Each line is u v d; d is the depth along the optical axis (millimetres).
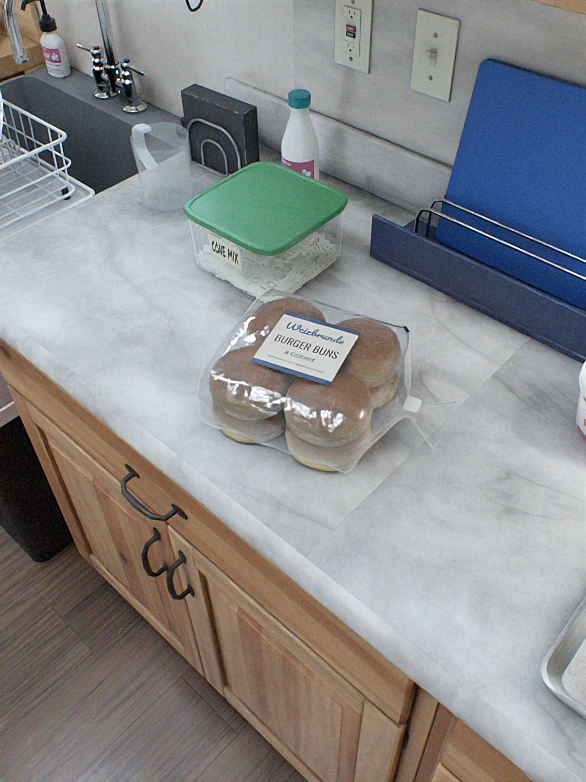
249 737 1523
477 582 756
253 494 837
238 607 1068
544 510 815
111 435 1017
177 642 1477
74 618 1713
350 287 1094
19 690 1600
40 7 1706
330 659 897
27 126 1768
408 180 1193
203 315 1056
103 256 1159
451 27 1003
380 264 1132
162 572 1190
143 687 1599
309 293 1086
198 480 855
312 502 828
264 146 1394
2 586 1774
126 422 919
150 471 984
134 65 1498
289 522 810
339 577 763
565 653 692
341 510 820
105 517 1314
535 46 942
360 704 913
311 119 1269
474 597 744
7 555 1833
